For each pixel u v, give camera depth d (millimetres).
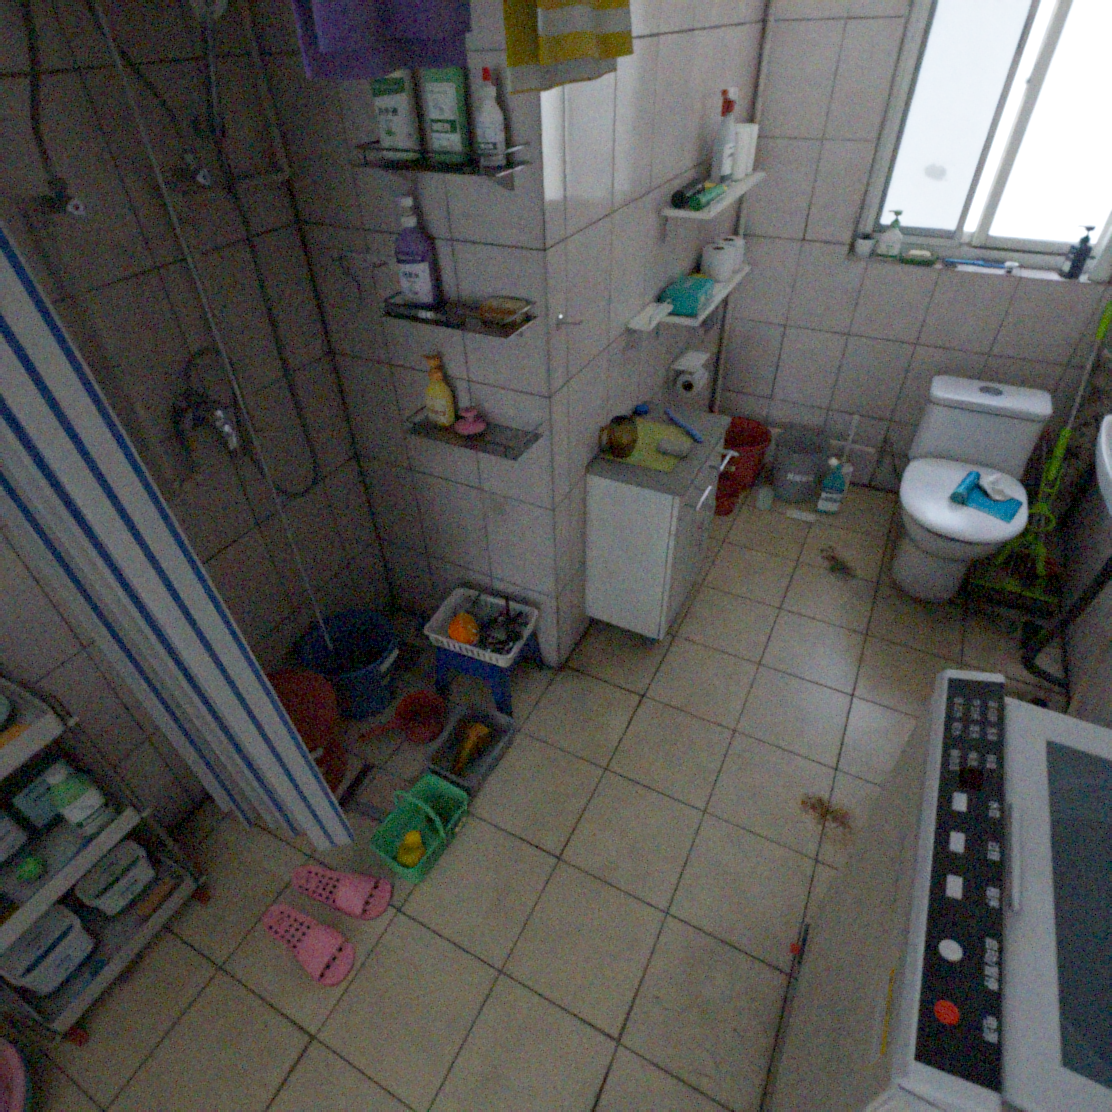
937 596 2409
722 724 2052
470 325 1446
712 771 1927
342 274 1677
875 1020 740
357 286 1656
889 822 994
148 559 984
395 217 1505
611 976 1529
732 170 2108
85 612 1203
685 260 2211
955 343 2525
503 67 1211
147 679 1271
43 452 840
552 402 1614
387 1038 1450
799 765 1934
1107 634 1505
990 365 2513
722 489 2937
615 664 2252
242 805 1614
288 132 1508
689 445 1937
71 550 1025
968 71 2162
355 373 1864
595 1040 1435
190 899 1693
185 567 1027
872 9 2096
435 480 1970
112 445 882
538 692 2170
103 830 1405
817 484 3046
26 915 1259
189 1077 1407
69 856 1375
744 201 2546
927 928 684
